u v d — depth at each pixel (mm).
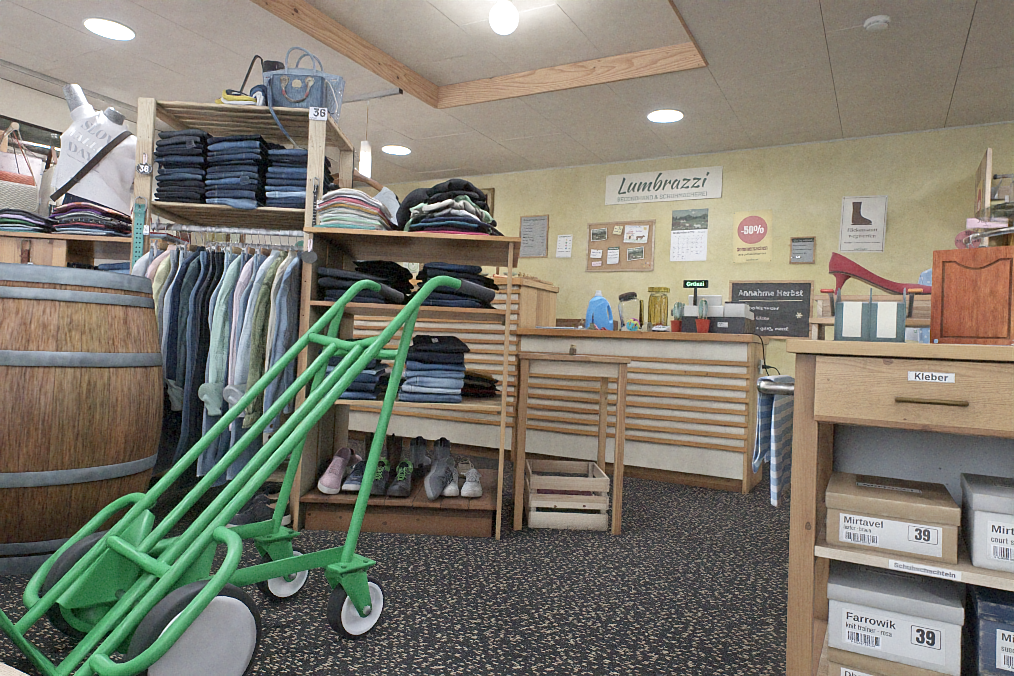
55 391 2113
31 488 2099
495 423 4637
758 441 1567
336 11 3854
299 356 2883
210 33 3881
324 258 2902
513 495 3368
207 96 4894
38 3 3652
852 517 1345
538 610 1995
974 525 1265
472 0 3659
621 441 2873
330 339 1987
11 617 1813
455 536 2727
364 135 5612
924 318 1627
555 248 6288
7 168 3845
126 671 1249
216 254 2822
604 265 6041
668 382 4081
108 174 3759
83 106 3756
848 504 1346
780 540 2910
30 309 2117
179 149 2902
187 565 1433
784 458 1622
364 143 4638
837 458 1806
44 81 4778
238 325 2770
